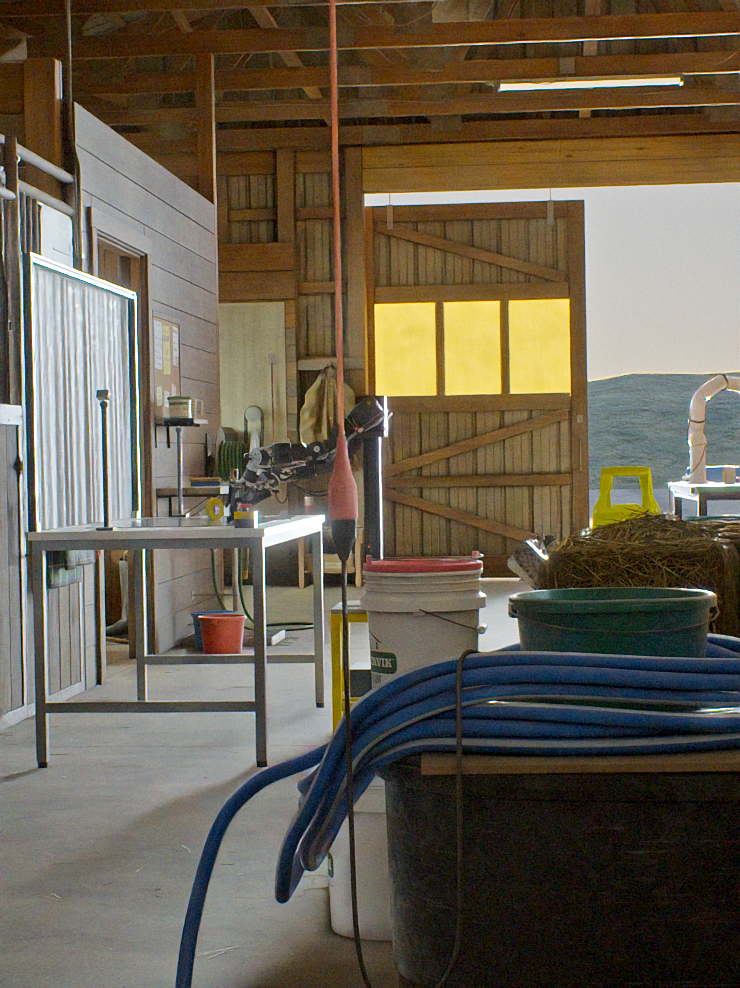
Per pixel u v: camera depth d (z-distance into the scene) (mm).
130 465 8233
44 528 6854
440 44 12347
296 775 6382
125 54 12528
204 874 3142
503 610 13222
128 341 8224
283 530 6972
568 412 16401
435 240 16439
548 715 2829
